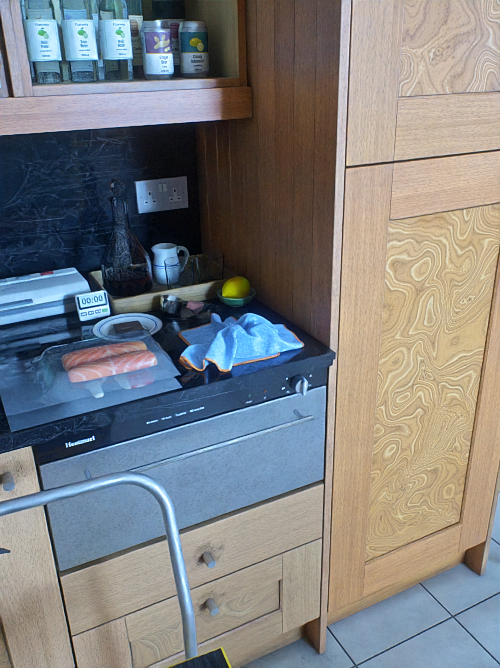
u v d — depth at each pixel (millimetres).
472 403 1582
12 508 919
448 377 1503
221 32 1388
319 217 1221
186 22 1354
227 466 1275
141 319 1403
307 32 1131
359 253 1233
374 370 1369
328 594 1584
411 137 1190
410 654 1654
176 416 1174
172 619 1361
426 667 1619
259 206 1442
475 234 1371
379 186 1197
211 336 1337
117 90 1252
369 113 1128
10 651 1194
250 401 1242
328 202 1182
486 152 1292
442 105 1196
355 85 1095
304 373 1280
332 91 1100
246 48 1344
